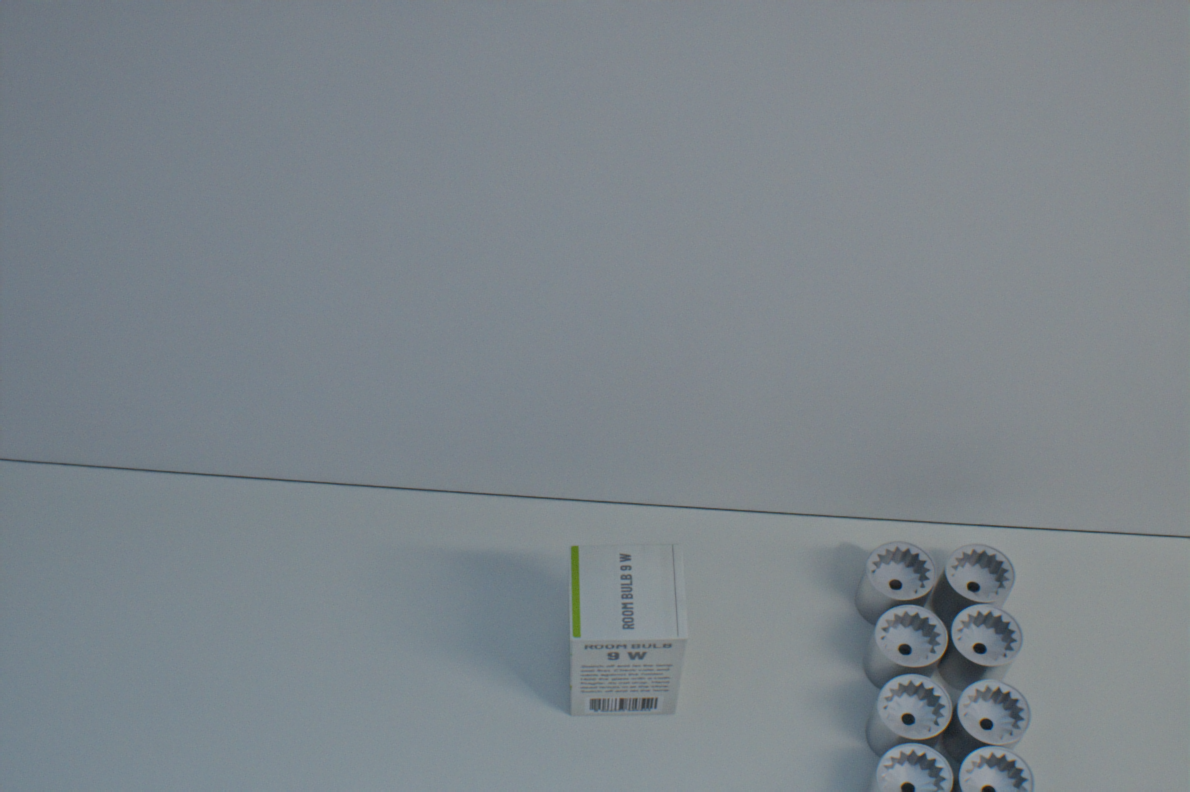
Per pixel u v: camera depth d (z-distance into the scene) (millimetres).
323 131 770
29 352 954
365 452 1028
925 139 746
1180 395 911
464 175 791
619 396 952
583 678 917
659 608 883
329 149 781
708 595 1020
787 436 977
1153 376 897
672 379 933
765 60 710
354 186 804
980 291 842
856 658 995
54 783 932
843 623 1010
